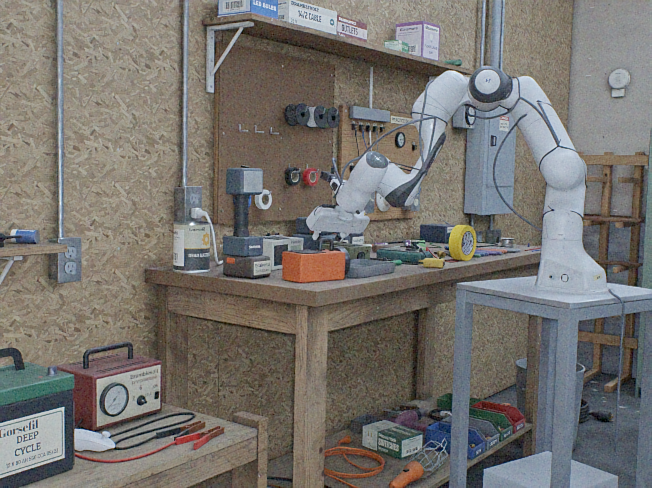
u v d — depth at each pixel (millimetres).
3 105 1914
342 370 3155
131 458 1746
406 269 2420
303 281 2067
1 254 1783
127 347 2272
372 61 3111
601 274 2211
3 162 1924
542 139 2238
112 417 1954
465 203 3897
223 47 2462
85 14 2081
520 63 4325
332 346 3088
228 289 2109
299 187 2813
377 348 3353
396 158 3331
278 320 2058
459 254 2666
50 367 1650
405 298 2382
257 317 2101
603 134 4844
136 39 2221
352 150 3068
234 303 2147
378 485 2593
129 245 2252
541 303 2097
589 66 4871
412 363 3602
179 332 2349
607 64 4807
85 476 1651
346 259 2156
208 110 2464
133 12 2206
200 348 2508
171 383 2337
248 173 2126
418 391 3594
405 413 3154
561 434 2058
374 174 2246
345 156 3034
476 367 4148
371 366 3325
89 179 2128
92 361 2047
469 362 2353
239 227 2159
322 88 2880
